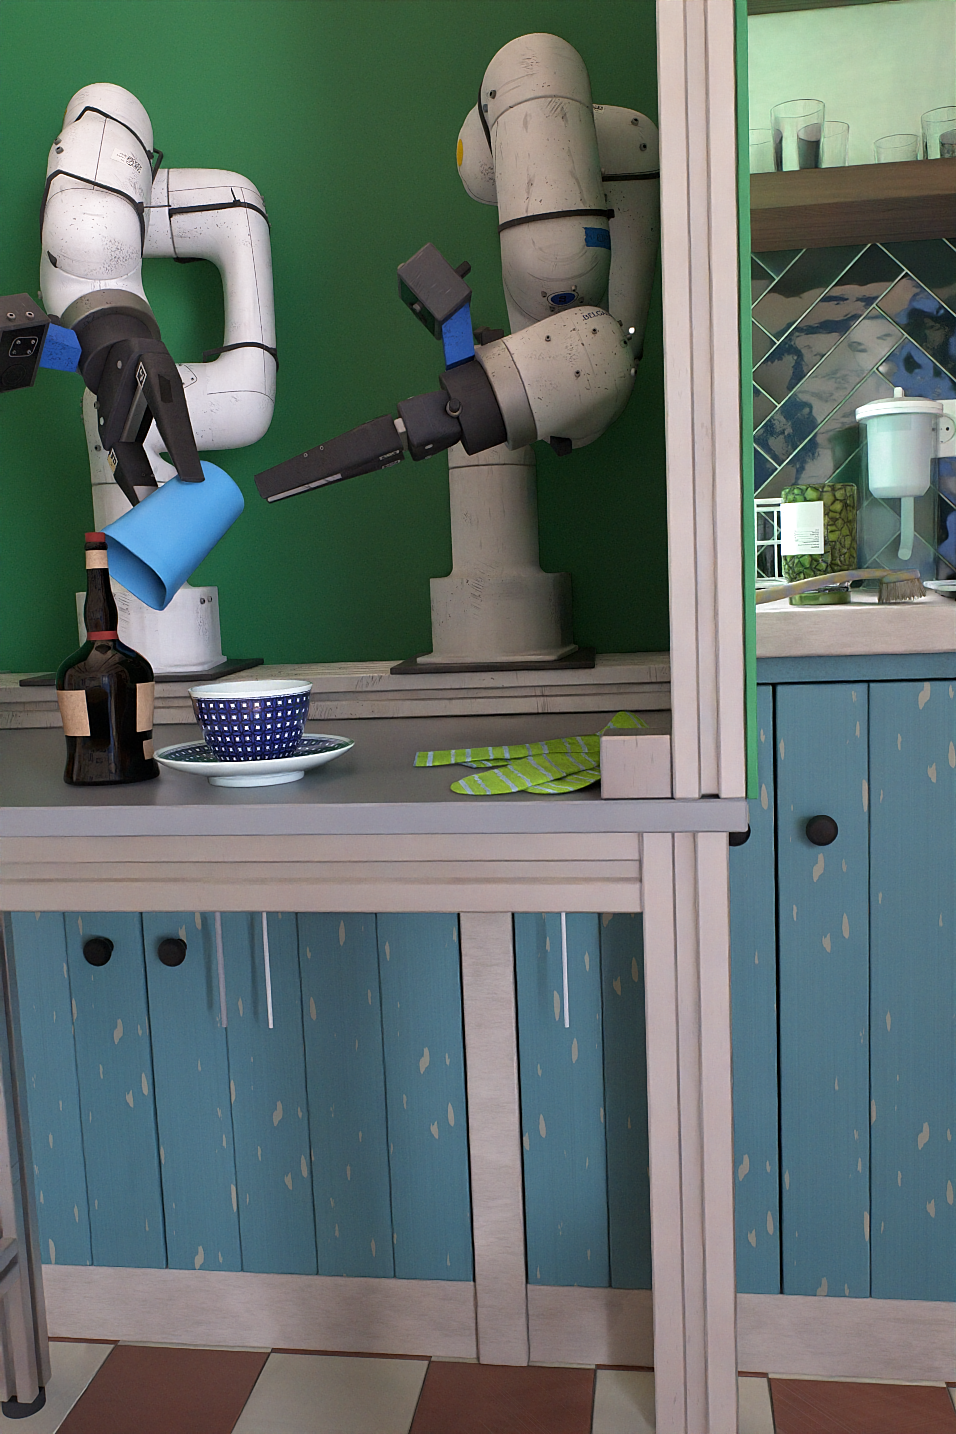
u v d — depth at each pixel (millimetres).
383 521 1352
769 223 1733
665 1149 748
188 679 1141
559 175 920
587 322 908
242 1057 1554
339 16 1293
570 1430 1434
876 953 1430
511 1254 1533
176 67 1325
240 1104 1562
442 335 931
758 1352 1517
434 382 1325
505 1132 1514
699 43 668
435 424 893
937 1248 1463
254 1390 1527
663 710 1121
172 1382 1549
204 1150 1577
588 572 1326
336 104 1305
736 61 658
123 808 762
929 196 1630
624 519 1313
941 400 1882
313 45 1301
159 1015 1562
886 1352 1495
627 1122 1496
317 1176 1560
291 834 749
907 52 1846
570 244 912
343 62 1298
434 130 1293
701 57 669
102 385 994
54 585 1417
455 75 1283
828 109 1871
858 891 1424
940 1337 1483
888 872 1417
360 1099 1539
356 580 1364
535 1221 1527
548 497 1322
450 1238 1545
